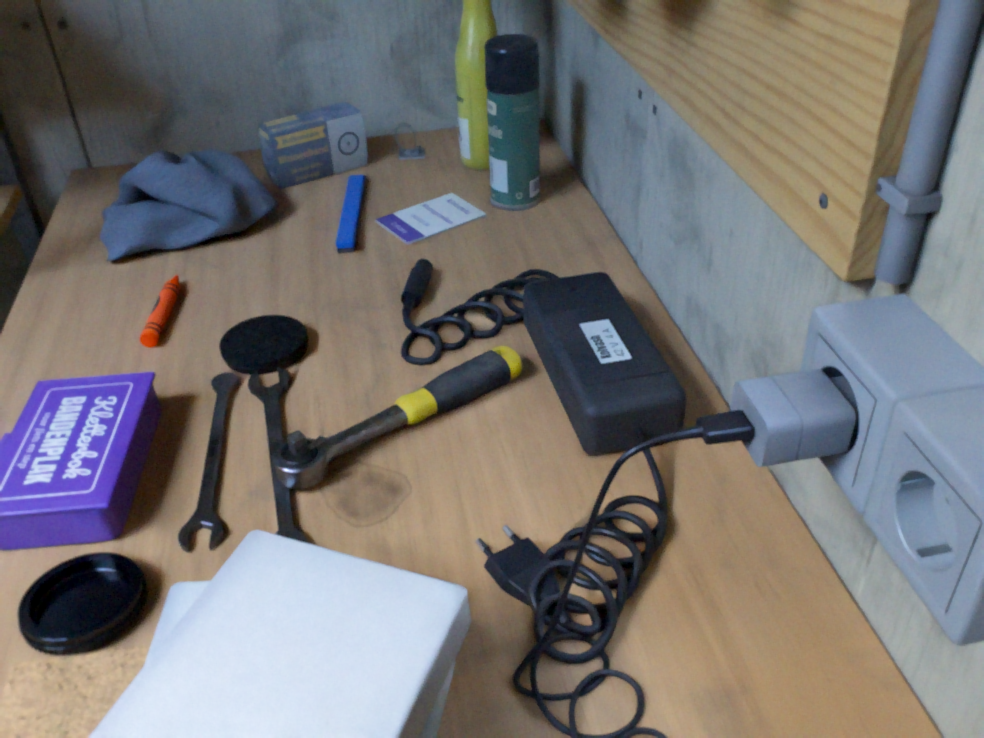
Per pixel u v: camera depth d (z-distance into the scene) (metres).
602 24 0.758
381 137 1.072
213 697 0.374
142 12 0.951
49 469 0.570
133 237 0.838
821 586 0.519
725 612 0.507
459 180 0.969
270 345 0.714
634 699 0.465
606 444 0.604
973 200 0.369
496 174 0.893
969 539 0.329
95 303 0.794
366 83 1.040
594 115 0.887
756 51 0.495
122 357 0.727
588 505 0.577
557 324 0.662
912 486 0.372
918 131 0.372
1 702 0.472
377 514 0.577
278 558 0.434
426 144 1.050
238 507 0.586
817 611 0.505
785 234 0.533
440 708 0.447
